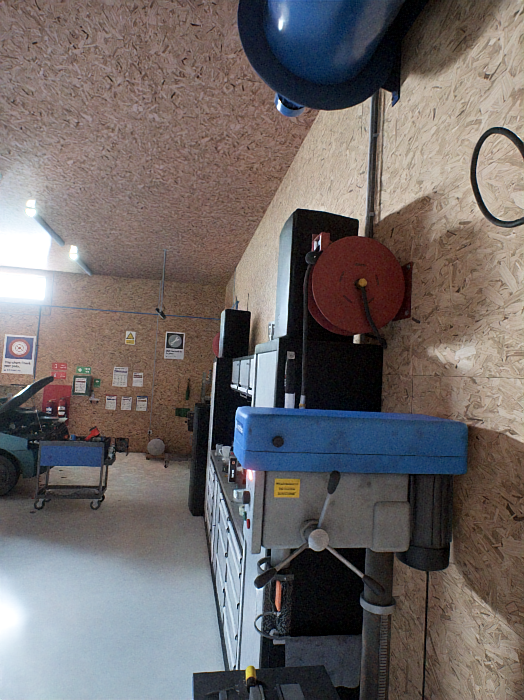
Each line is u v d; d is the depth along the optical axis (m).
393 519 1.230
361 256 1.671
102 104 3.261
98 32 2.555
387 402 1.840
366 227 2.103
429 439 1.209
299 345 1.834
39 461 5.459
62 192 5.001
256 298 5.500
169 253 7.395
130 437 9.470
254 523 1.169
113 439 9.408
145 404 9.552
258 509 1.173
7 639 2.918
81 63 2.828
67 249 7.520
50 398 9.216
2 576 3.757
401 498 1.248
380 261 1.683
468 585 1.268
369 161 2.121
